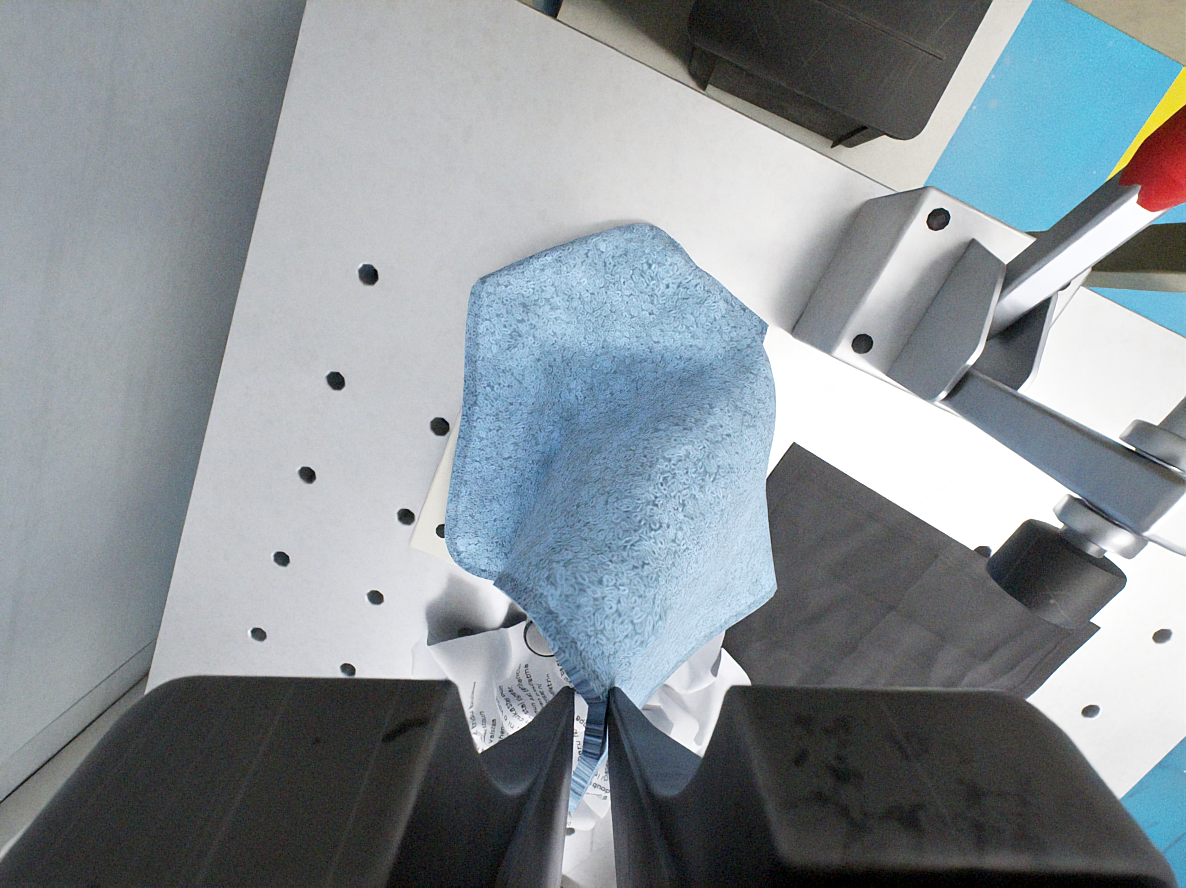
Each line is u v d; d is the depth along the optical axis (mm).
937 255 175
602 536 145
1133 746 284
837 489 250
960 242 174
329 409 253
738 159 213
